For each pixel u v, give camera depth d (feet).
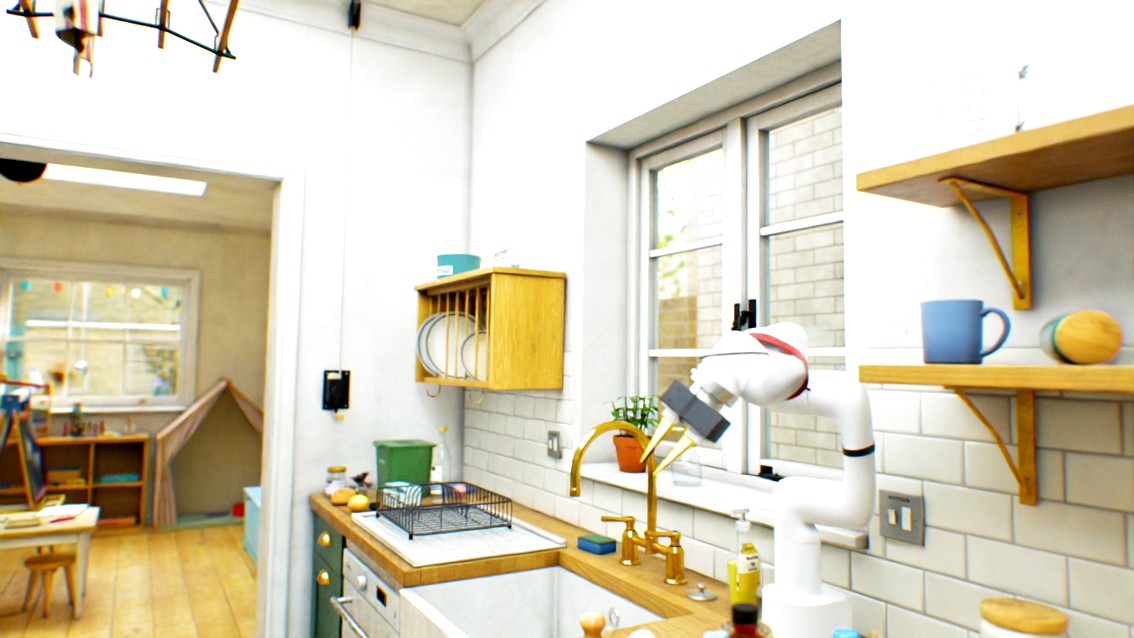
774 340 3.818
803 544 4.227
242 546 17.987
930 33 4.287
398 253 9.685
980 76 3.424
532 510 8.155
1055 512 3.572
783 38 5.287
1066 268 3.597
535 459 8.184
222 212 19.808
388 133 9.703
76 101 7.953
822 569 4.748
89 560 16.564
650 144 7.566
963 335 3.476
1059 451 3.573
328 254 9.225
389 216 9.650
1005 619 3.332
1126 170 3.285
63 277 20.270
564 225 7.908
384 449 8.806
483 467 9.379
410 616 5.426
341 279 9.290
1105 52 3.495
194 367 21.195
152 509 20.495
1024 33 3.824
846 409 4.009
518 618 6.163
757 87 6.082
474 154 10.179
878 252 4.520
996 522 3.813
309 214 9.133
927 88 4.287
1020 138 3.050
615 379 7.667
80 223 20.036
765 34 5.444
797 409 4.194
